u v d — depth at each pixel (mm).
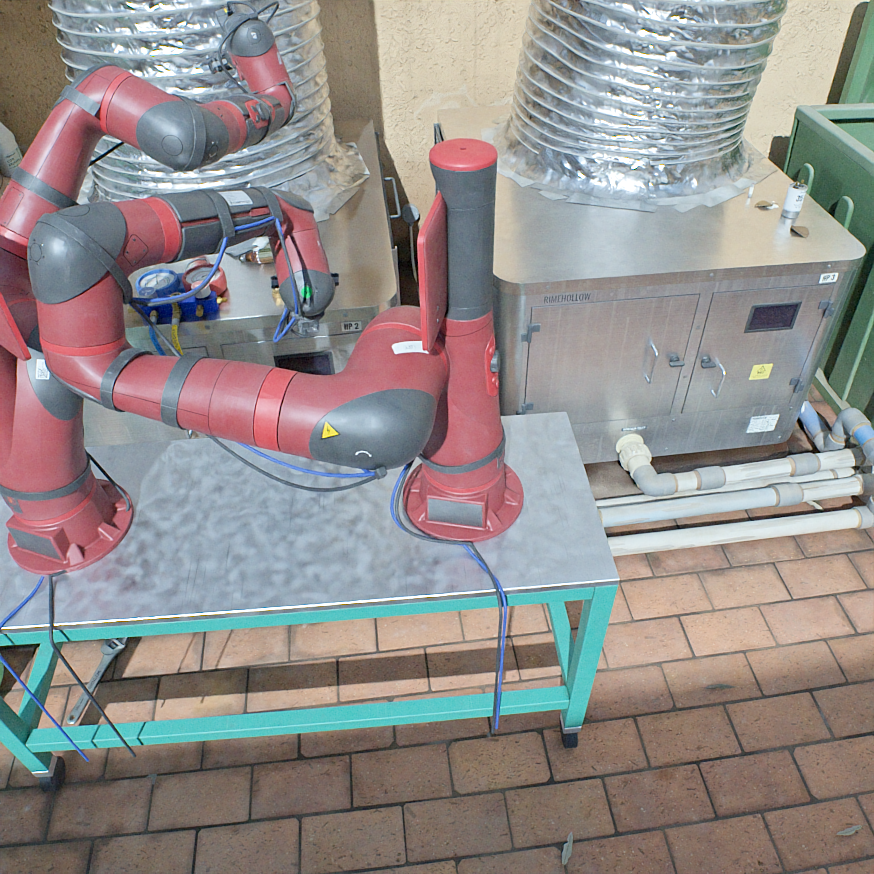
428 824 1447
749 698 1627
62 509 1135
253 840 1428
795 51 2394
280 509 1265
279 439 907
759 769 1508
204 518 1253
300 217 1175
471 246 907
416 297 2852
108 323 913
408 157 2759
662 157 1980
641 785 1493
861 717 1583
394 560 1181
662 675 1673
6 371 996
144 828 1447
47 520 1135
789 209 1898
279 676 1691
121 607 1123
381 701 1643
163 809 1473
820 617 1773
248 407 897
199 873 1384
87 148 1151
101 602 1130
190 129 1117
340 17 2401
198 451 1374
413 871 1383
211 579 1159
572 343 1833
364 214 1966
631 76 1840
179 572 1170
